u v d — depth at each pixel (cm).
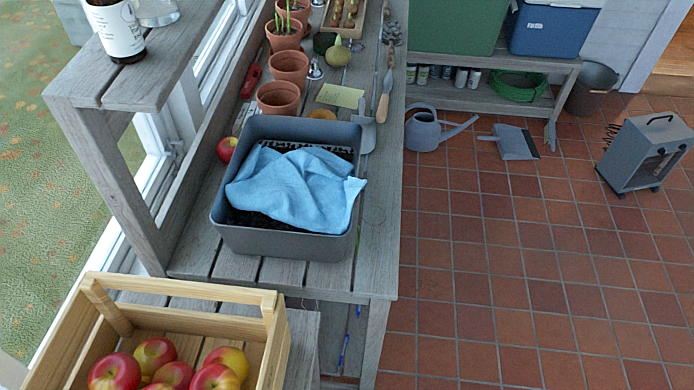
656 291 196.9
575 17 220.4
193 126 130.7
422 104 233.7
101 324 79.0
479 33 228.4
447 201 227.9
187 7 81.8
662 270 203.7
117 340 84.8
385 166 123.4
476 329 184.0
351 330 161.8
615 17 256.6
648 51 267.6
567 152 252.7
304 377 82.6
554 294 194.9
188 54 73.2
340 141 119.8
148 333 86.7
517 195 231.3
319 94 143.5
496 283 197.9
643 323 187.1
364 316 165.4
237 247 101.2
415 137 243.9
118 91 65.5
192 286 72.0
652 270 203.6
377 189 117.9
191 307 91.2
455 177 238.8
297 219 100.4
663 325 186.7
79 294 72.1
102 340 79.8
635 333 184.0
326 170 111.1
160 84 66.8
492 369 173.6
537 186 235.6
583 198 230.8
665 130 209.9
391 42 162.7
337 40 146.9
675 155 215.5
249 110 137.5
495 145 255.4
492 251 208.8
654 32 258.8
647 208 227.4
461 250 208.8
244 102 140.3
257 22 154.3
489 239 213.2
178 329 85.1
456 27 227.3
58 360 68.5
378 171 122.2
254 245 99.4
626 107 279.8
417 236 213.7
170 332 86.7
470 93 266.6
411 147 249.9
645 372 173.8
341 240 93.8
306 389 81.2
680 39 333.2
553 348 179.4
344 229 97.9
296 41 148.3
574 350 179.0
